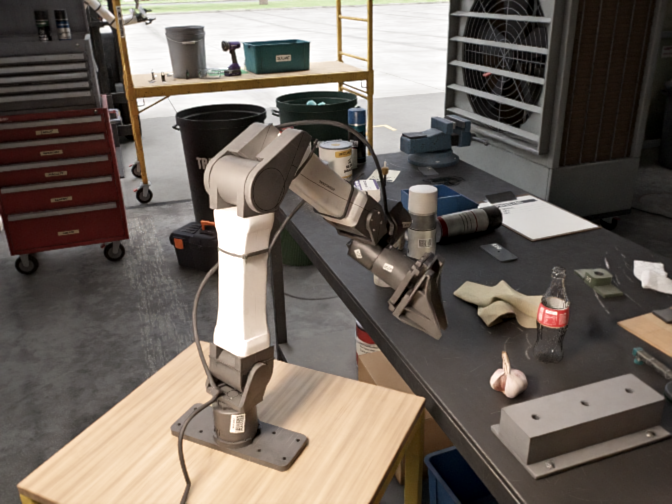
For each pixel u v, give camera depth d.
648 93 3.585
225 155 0.808
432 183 2.058
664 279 1.354
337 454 0.873
